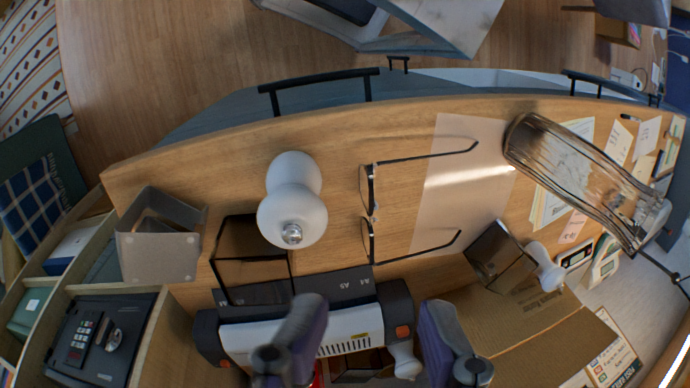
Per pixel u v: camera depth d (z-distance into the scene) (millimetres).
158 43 773
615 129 310
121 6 623
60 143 738
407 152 282
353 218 318
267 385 52
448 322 78
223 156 251
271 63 928
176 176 252
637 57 998
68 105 758
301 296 96
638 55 986
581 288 626
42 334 263
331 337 338
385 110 253
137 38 731
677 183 465
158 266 226
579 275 499
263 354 61
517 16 899
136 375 231
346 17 717
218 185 267
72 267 440
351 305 371
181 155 241
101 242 586
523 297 390
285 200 181
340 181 289
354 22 741
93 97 794
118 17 646
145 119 928
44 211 607
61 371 218
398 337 338
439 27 282
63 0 453
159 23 728
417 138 274
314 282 356
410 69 939
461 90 382
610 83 754
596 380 358
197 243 239
